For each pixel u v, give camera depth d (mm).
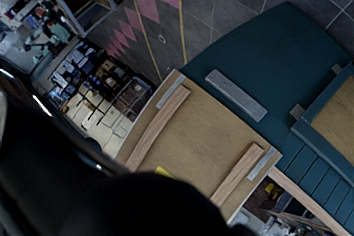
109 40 2196
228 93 742
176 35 1571
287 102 874
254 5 902
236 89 751
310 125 888
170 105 674
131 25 1534
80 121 3538
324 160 998
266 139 860
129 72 3725
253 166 854
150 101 658
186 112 715
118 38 2023
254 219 5990
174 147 749
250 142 818
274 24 785
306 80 896
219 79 717
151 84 3611
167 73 2737
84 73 3102
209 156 798
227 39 718
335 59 946
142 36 1785
